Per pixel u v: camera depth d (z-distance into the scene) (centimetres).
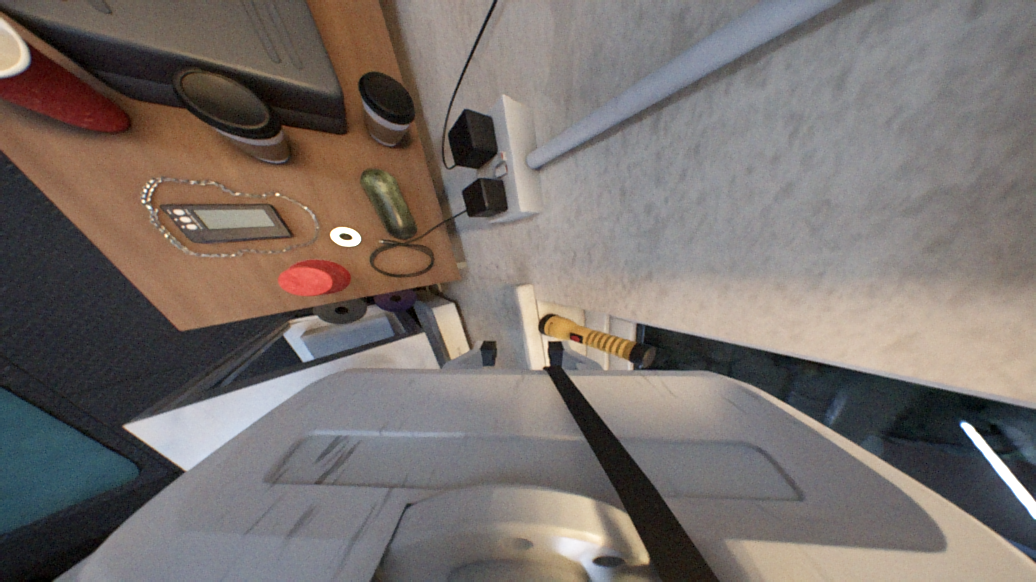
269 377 39.2
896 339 11.1
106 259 64.2
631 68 15.2
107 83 19.8
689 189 15.2
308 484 5.1
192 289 26.5
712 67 11.6
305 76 22.5
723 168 13.6
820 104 10.3
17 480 62.7
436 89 34.9
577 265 25.8
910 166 9.3
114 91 21.1
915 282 10.2
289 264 31.3
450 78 31.1
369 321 90.2
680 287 18.1
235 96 19.7
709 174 14.2
